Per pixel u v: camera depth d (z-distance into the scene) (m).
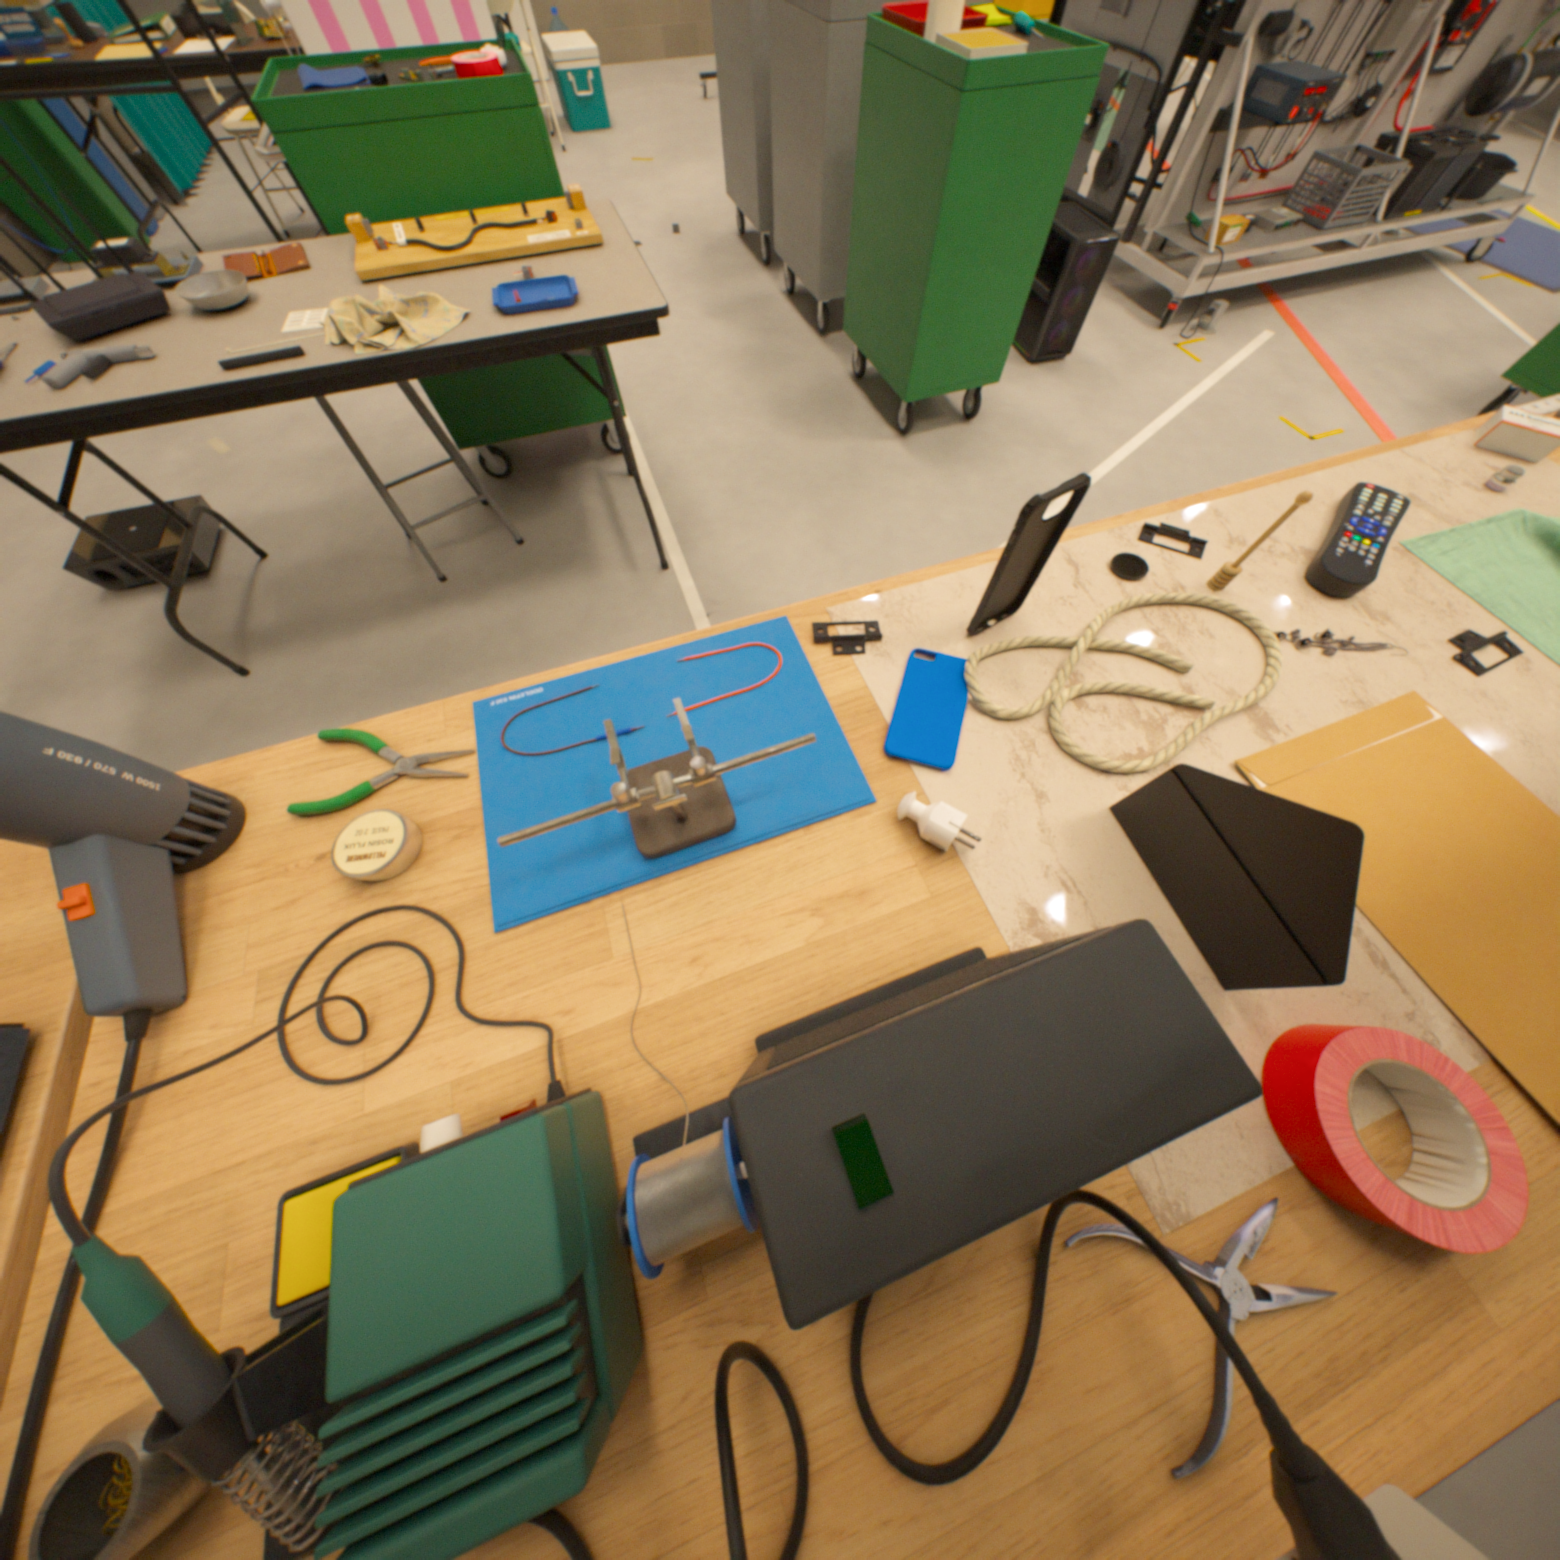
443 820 0.435
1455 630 0.524
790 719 0.476
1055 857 0.416
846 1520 0.258
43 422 0.954
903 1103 0.171
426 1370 0.224
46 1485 0.265
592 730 0.472
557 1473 0.203
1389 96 2.348
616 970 0.379
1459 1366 0.281
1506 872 0.404
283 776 0.455
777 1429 0.272
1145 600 0.533
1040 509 0.408
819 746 0.463
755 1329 0.290
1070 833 0.425
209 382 0.990
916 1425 0.272
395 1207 0.242
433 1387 0.225
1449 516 0.605
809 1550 0.253
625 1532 0.256
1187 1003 0.184
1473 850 0.413
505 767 0.455
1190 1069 0.175
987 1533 0.255
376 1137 0.332
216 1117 0.338
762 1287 0.298
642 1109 0.339
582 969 0.379
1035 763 0.456
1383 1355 0.283
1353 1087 0.341
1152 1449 0.268
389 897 0.405
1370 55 2.198
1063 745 0.456
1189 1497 0.260
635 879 0.407
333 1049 0.356
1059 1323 0.290
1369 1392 0.277
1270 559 0.573
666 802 0.352
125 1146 0.331
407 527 1.604
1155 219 2.477
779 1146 0.166
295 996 0.372
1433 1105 0.318
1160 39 2.208
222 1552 0.254
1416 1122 0.327
